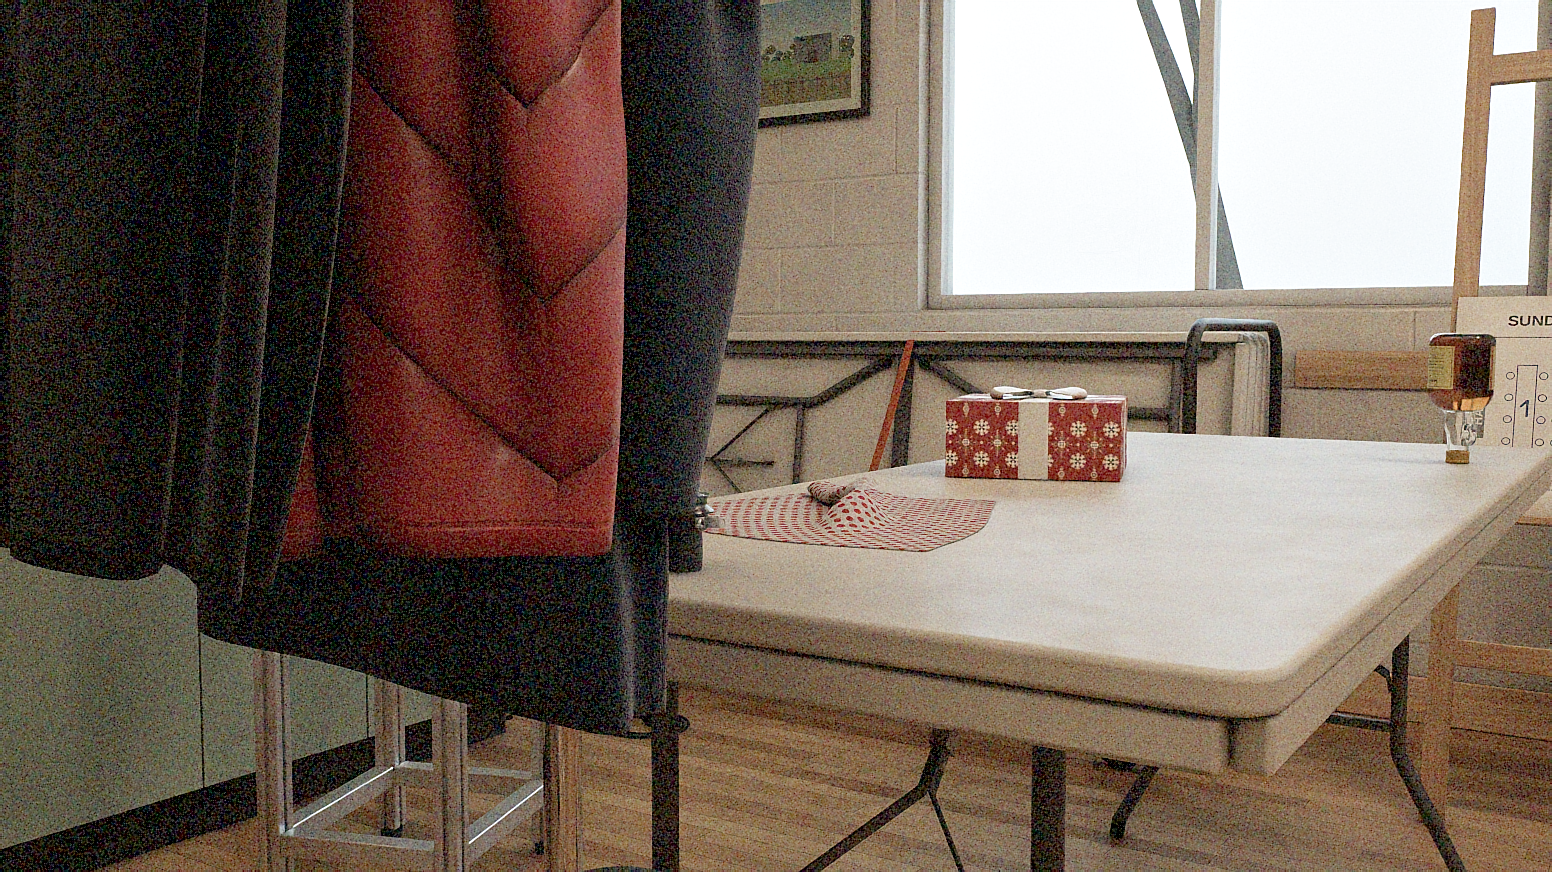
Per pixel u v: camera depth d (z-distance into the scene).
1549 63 2.708
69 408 0.526
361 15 0.614
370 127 0.615
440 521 0.630
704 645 0.979
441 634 0.809
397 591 0.842
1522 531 3.168
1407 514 1.444
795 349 3.921
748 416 4.036
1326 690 0.888
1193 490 1.666
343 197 0.629
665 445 0.729
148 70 0.495
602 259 0.627
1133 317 3.645
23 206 0.563
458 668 0.803
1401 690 2.261
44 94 0.527
